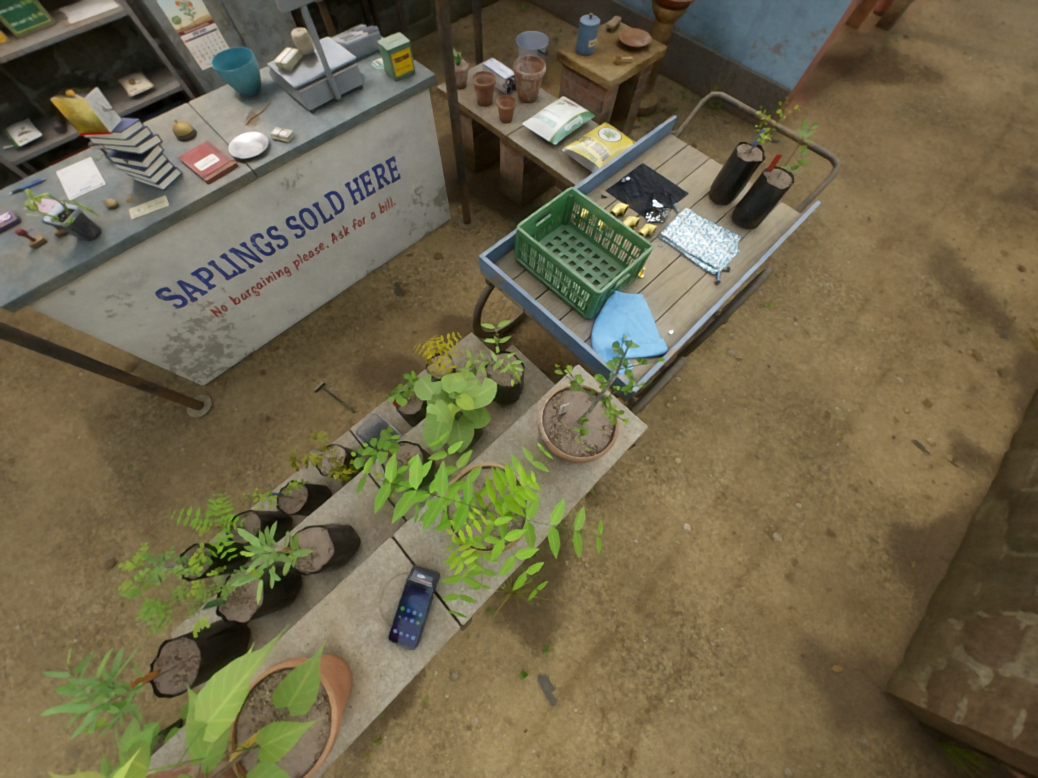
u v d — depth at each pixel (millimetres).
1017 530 1550
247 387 1980
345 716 761
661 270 1358
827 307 2217
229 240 1544
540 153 1998
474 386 945
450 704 1471
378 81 1613
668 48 2918
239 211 1492
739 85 2736
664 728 1451
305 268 1910
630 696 1488
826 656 1545
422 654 804
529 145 2021
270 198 1542
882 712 1472
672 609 1608
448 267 2299
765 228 1443
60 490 1765
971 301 2250
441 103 2911
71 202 1162
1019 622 1320
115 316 1436
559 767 1402
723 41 2646
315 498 1280
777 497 1793
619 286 1255
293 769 606
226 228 1502
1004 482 1754
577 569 1665
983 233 2466
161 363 1710
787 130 1473
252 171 1400
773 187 1263
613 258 1355
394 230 2160
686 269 1361
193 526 1041
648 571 1664
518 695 1486
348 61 1499
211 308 1698
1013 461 1801
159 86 2166
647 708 1475
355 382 1996
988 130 2892
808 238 2423
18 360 2023
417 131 1809
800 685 1506
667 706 1478
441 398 958
